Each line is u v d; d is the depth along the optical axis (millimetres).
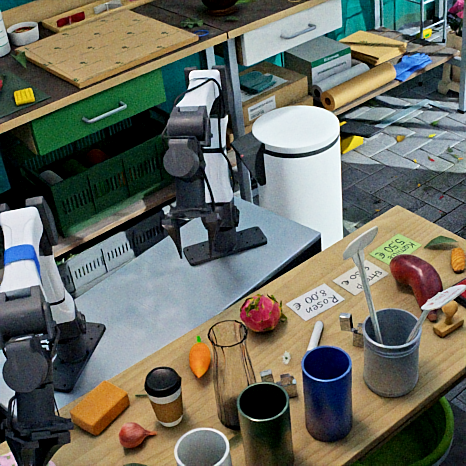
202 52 2751
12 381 1083
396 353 1356
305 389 1311
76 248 3215
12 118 2322
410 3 4714
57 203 2759
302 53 3566
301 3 2857
